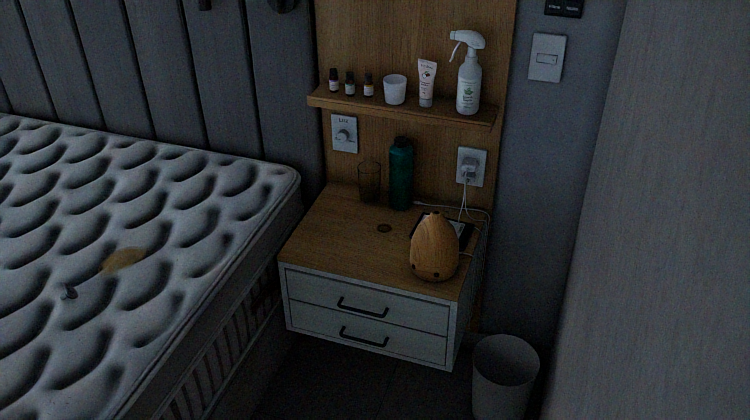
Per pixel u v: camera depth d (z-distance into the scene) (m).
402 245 1.781
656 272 0.372
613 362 0.485
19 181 1.926
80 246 1.711
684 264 0.300
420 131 1.831
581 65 1.590
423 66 1.654
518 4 1.557
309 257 1.748
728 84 0.281
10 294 1.547
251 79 1.902
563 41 1.562
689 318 0.269
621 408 0.404
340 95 1.766
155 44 1.930
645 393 0.334
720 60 0.308
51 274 1.611
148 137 2.172
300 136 1.949
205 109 2.017
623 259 0.551
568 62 1.596
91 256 1.652
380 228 1.843
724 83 0.290
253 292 1.786
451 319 1.673
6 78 2.233
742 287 0.206
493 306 2.144
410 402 2.107
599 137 1.551
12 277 1.589
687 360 0.259
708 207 0.274
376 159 1.938
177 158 2.018
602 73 1.584
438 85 1.730
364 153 1.940
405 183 1.848
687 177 0.334
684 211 0.325
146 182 1.931
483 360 2.040
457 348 1.821
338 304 1.738
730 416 0.193
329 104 1.741
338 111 1.885
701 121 0.326
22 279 1.585
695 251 0.282
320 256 1.750
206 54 1.893
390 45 1.710
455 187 1.900
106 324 1.469
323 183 2.054
